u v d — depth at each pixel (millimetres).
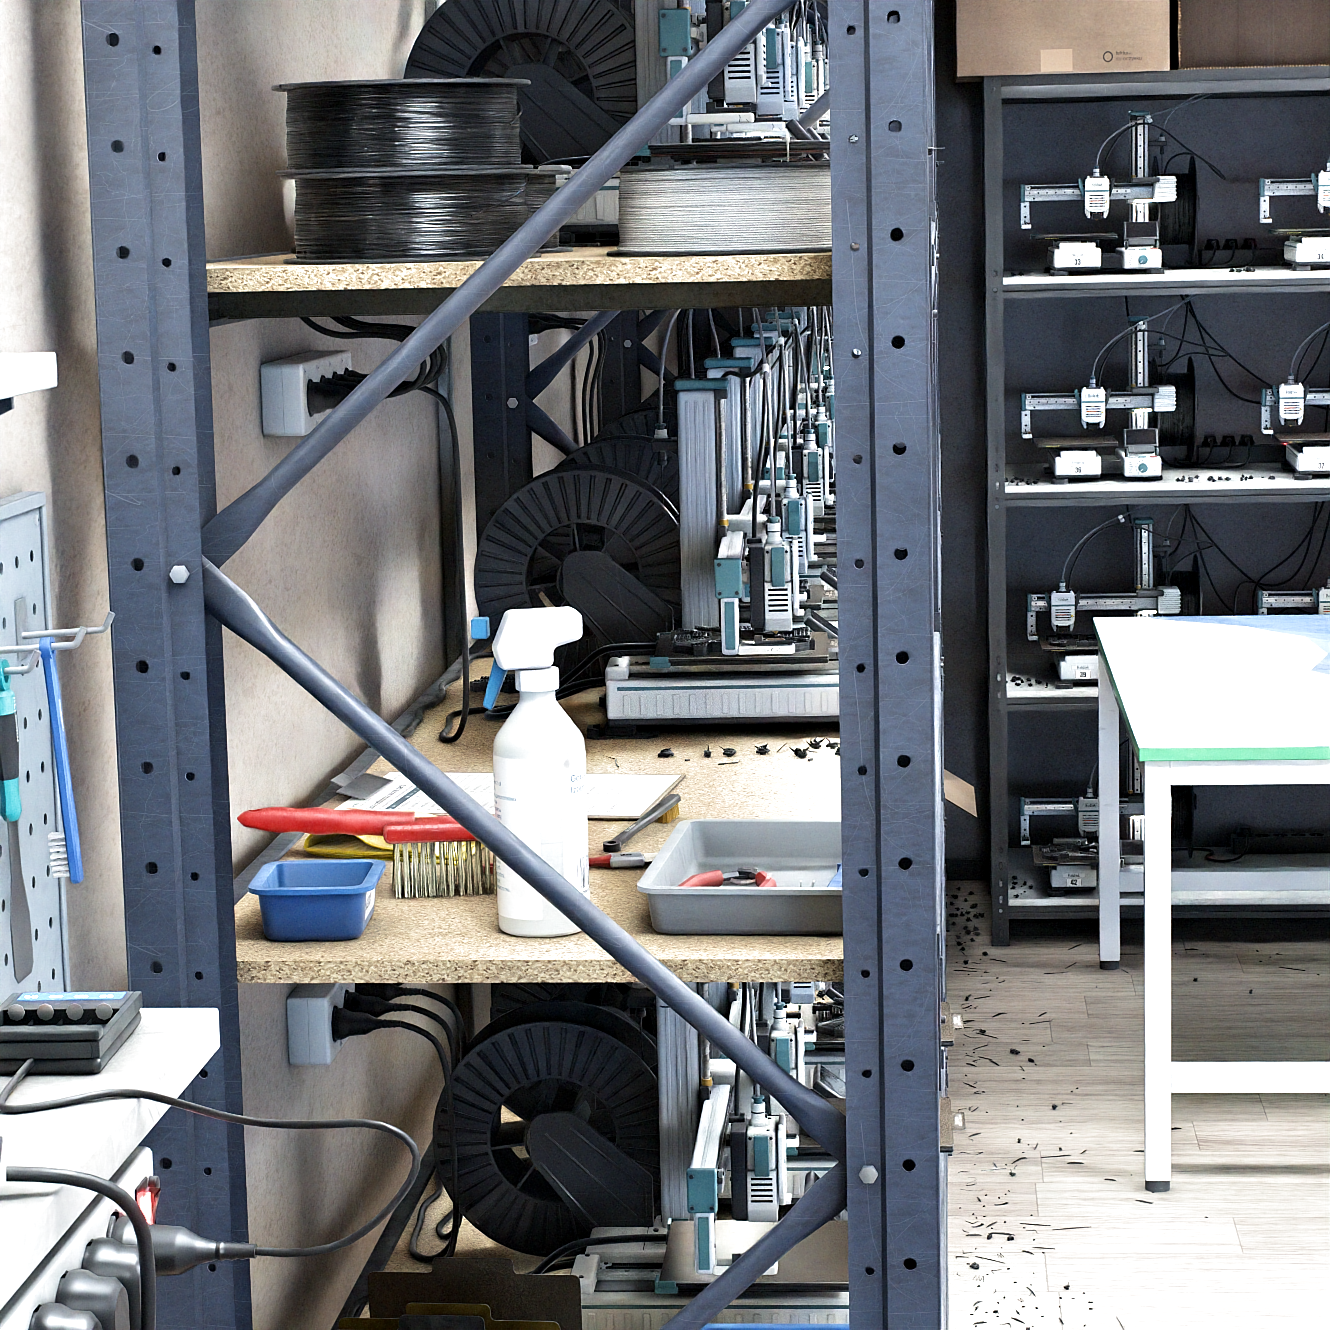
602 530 4147
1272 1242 5423
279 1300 3209
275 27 3260
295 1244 3290
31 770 2311
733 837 2802
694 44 2954
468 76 3218
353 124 2446
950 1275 5298
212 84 2975
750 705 3471
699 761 3326
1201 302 8034
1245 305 8026
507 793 2545
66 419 2467
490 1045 3335
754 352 4580
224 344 3012
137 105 2337
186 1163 2450
